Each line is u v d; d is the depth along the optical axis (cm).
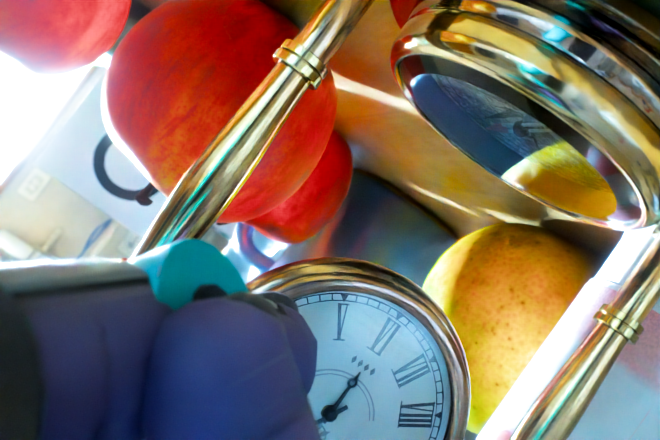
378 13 13.9
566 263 18.1
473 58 9.1
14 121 430.2
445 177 23.9
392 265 32.8
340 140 29.0
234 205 18.0
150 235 9.5
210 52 16.7
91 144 52.1
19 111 430.3
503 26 9.0
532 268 17.9
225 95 16.6
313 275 10.0
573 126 8.8
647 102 8.6
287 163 17.8
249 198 17.9
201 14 17.3
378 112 21.7
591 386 11.5
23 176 250.5
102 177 52.4
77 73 417.0
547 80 8.6
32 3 21.3
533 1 8.8
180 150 16.8
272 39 17.2
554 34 8.7
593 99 8.6
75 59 23.2
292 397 5.0
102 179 52.5
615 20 8.1
